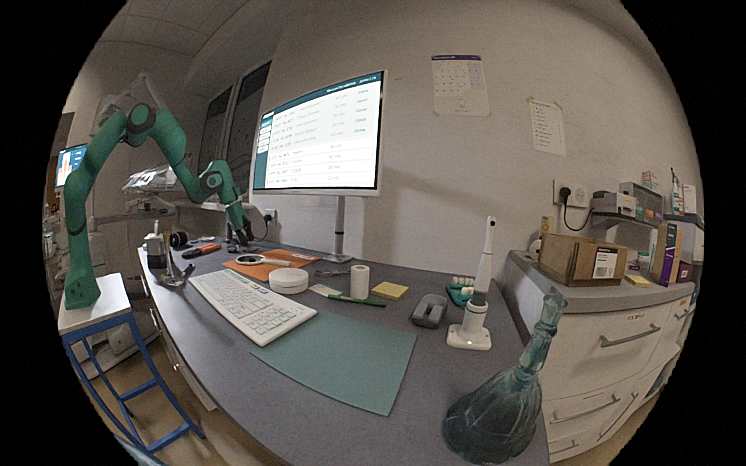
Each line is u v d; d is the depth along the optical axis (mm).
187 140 1732
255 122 1390
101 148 153
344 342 310
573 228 513
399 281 621
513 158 592
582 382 186
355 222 843
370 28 734
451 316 410
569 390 200
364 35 751
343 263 770
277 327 309
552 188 541
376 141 441
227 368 193
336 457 108
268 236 1058
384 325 376
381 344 312
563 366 218
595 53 281
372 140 444
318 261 768
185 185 576
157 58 808
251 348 252
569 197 506
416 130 717
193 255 599
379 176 444
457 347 300
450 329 345
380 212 799
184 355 176
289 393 186
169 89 1218
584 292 222
